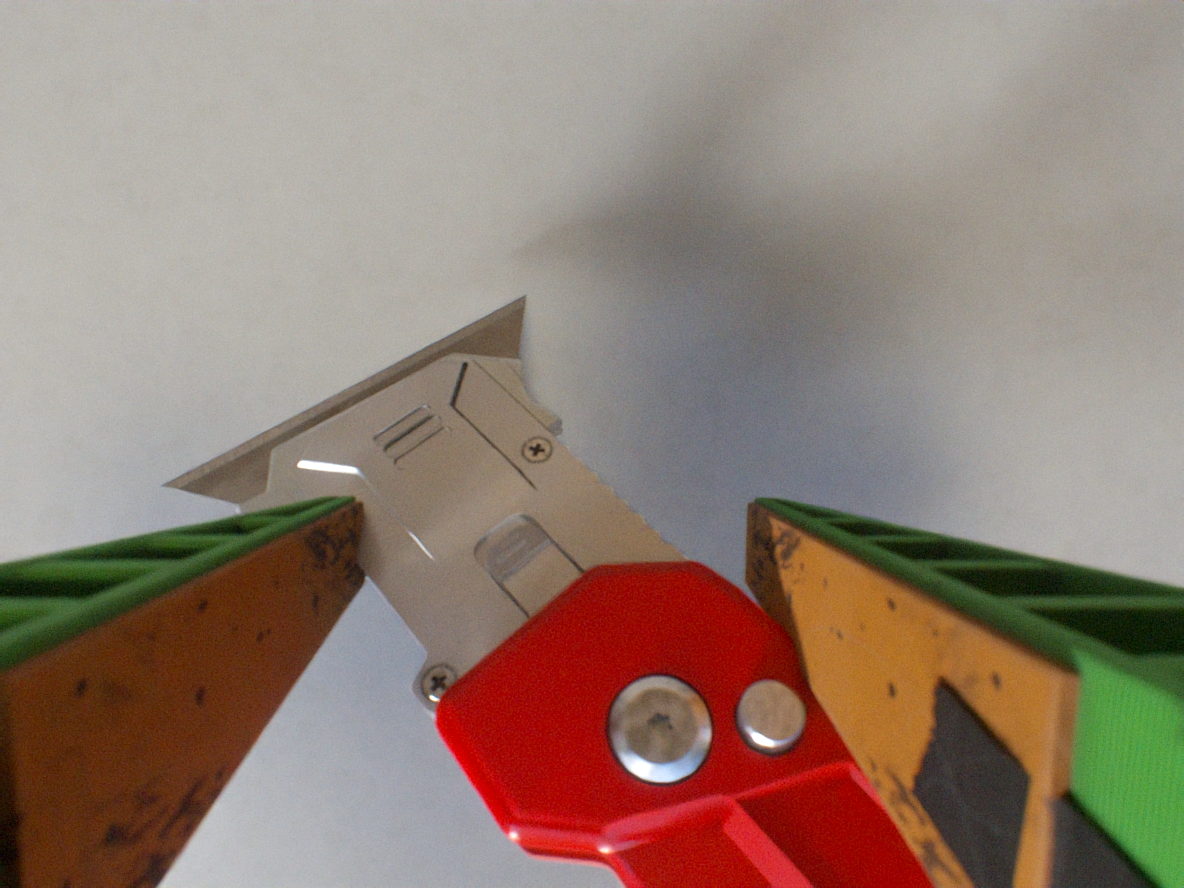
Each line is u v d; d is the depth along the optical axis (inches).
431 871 5.82
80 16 5.48
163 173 5.55
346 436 4.09
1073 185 6.09
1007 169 6.04
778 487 5.96
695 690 3.04
